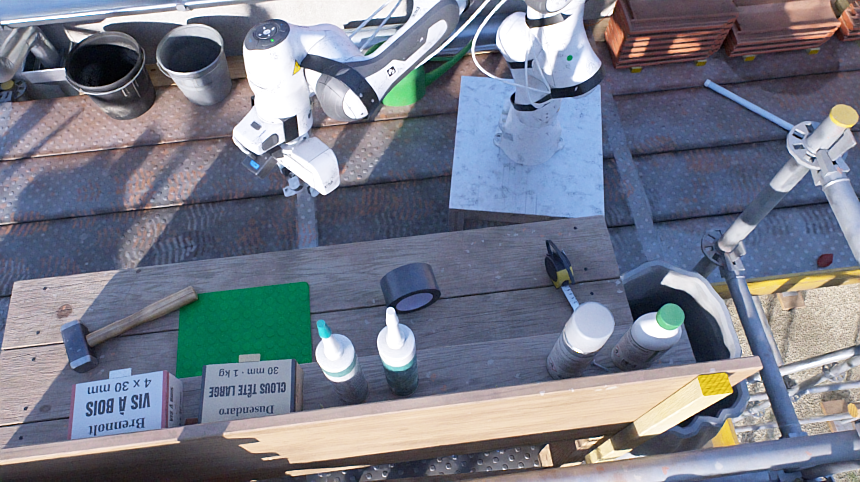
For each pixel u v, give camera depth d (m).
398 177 2.492
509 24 1.393
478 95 1.780
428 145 2.557
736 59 2.730
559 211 1.609
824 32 2.656
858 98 2.625
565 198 1.626
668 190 2.444
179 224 2.414
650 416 1.035
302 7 2.625
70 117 2.652
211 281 1.379
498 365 1.031
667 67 2.717
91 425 0.931
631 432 1.137
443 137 2.574
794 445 1.075
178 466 0.990
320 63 0.962
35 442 1.233
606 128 2.579
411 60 0.980
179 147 2.574
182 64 2.664
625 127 2.580
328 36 0.991
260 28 0.955
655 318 0.884
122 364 1.300
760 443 1.085
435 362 1.035
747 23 2.683
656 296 1.889
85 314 1.350
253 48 0.938
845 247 2.323
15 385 1.284
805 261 2.300
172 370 1.292
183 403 1.013
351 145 2.564
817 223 2.369
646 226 2.376
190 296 1.332
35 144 2.594
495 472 1.656
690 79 2.685
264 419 0.832
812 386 4.097
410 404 0.837
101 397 0.949
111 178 2.513
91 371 1.294
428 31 0.968
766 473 1.521
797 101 2.624
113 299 1.365
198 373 1.284
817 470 1.464
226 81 2.630
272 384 0.954
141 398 0.948
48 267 2.343
